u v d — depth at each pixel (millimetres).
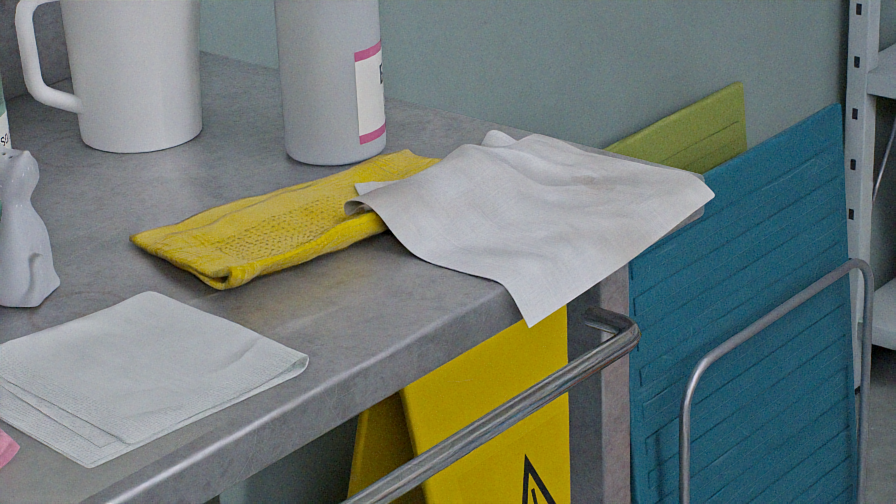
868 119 2980
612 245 1517
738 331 2478
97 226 1564
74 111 1701
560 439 2176
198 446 1251
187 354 1353
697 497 2464
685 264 2371
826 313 2629
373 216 1499
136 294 1451
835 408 2678
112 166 1674
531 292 1452
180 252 1480
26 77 1672
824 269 2609
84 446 1252
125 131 1690
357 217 1496
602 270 1503
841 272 2531
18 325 1413
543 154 1630
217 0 2017
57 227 1565
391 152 1654
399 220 1496
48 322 1416
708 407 2449
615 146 2480
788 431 2601
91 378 1328
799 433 2618
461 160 1560
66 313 1428
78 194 1623
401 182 1527
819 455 2665
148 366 1340
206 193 1614
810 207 2557
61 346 1368
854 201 3030
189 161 1677
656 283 2333
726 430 2486
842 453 2715
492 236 1513
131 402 1296
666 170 1614
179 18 1672
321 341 1373
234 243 1500
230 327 1373
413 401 2014
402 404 2016
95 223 1569
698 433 2445
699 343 2414
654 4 2592
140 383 1319
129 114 1683
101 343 1373
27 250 1427
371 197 1502
